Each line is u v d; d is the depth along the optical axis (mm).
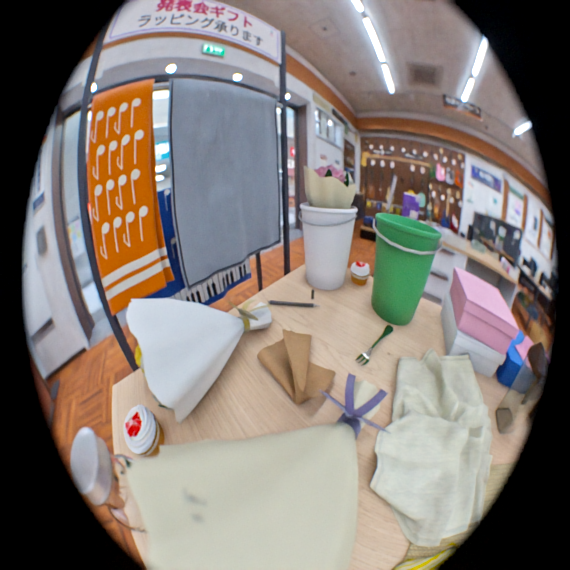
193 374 152
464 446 69
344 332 324
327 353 285
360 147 5402
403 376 208
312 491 61
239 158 451
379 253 322
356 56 1948
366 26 1065
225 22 218
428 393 174
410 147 3897
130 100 141
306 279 514
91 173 123
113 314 236
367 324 337
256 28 299
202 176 382
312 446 98
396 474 96
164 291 559
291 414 198
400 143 4216
